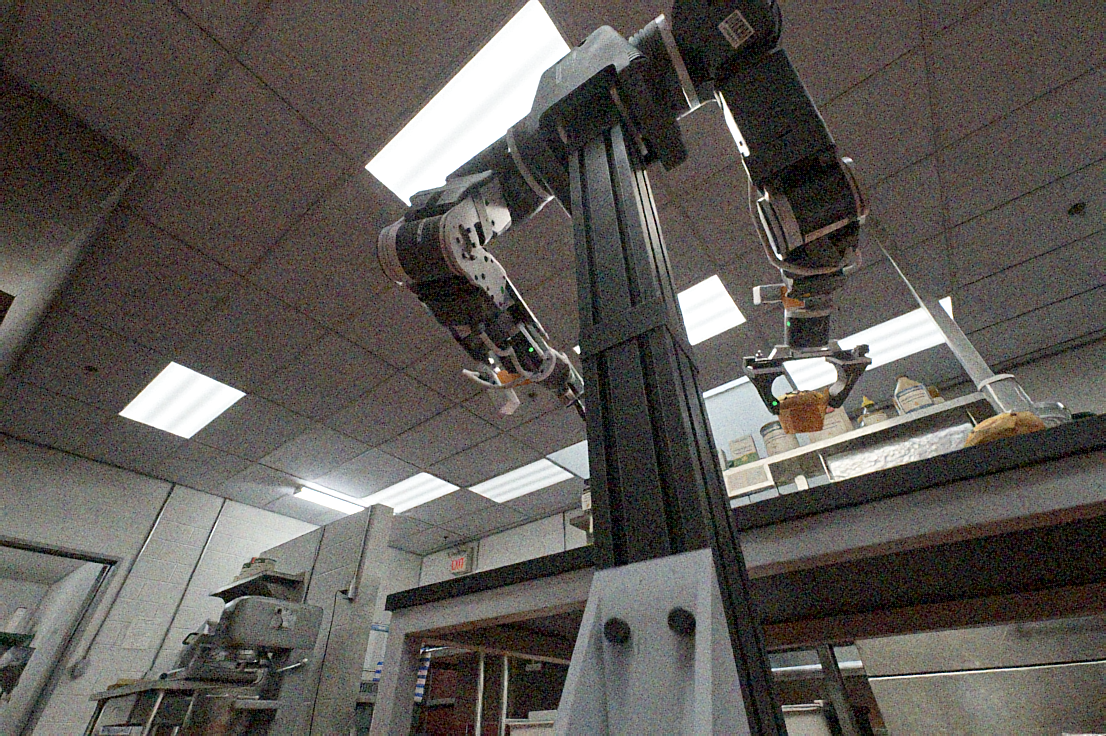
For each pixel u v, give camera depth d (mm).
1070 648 929
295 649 2806
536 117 511
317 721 2714
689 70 512
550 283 3117
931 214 2763
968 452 465
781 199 436
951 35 2056
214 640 2668
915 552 654
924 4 1963
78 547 4519
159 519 5079
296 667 2774
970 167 2541
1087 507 412
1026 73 2183
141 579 4782
